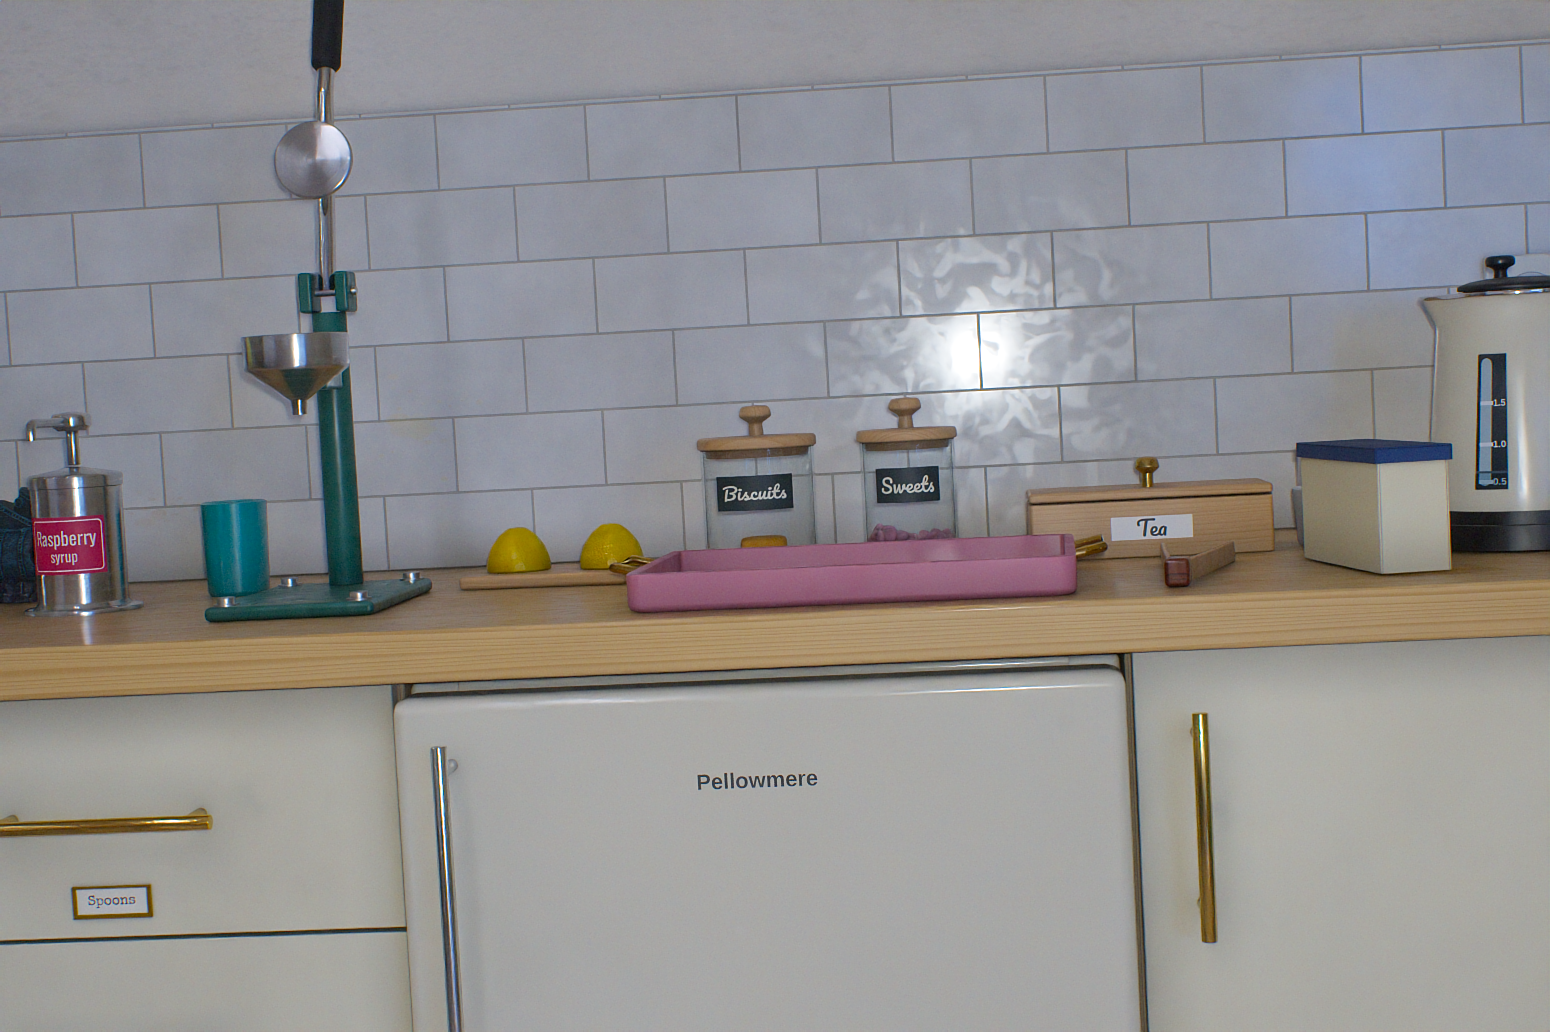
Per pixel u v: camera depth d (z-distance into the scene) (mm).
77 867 1794
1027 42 2246
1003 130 2245
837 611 1695
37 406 2341
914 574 1725
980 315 2258
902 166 2255
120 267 2325
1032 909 1695
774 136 2264
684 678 1770
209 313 2320
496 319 2297
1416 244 2221
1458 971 1713
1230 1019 1729
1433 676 1700
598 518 2302
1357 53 2214
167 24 2313
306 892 1780
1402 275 2223
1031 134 2243
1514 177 2209
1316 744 1710
